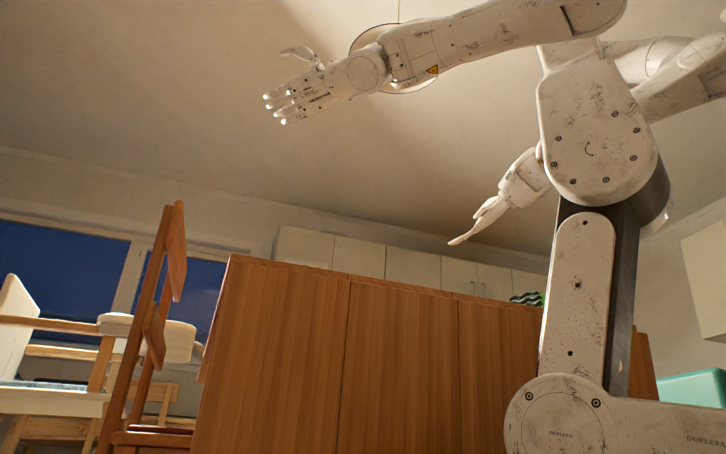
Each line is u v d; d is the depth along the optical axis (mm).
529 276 4426
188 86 3176
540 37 831
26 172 3850
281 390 925
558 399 730
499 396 1048
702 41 1060
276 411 909
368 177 3921
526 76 2950
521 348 1107
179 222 1170
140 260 3932
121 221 3897
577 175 849
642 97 1089
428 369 1024
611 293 793
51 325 1464
